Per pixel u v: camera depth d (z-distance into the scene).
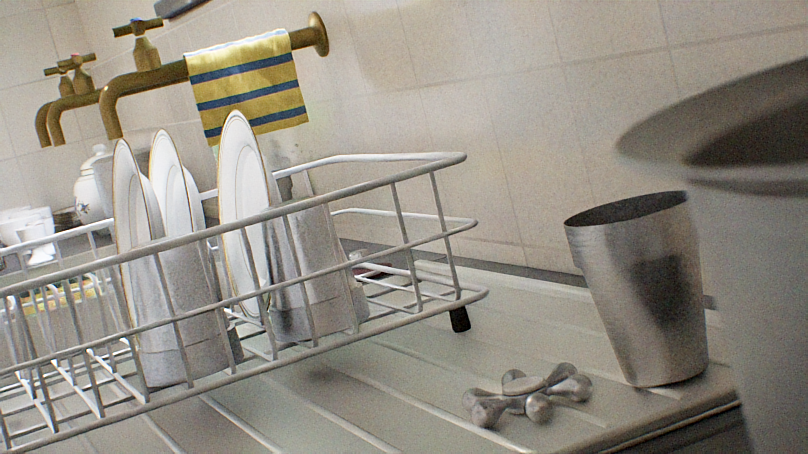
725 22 0.827
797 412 0.216
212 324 0.952
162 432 0.921
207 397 0.990
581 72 1.007
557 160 1.084
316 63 1.582
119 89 1.458
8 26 3.050
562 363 0.784
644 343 0.732
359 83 1.465
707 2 0.838
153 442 0.910
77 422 1.029
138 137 2.813
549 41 1.039
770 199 0.202
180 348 0.908
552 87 1.056
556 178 1.095
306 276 0.932
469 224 0.974
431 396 0.846
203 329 0.947
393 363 0.957
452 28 1.198
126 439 0.938
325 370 0.989
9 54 3.053
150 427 0.952
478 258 1.296
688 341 0.733
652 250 0.713
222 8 1.898
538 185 1.129
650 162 0.233
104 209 2.365
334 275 0.984
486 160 1.212
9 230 2.554
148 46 1.463
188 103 2.279
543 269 1.168
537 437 0.714
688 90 0.884
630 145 0.256
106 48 2.899
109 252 2.275
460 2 1.167
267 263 0.996
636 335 0.732
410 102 1.342
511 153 1.160
